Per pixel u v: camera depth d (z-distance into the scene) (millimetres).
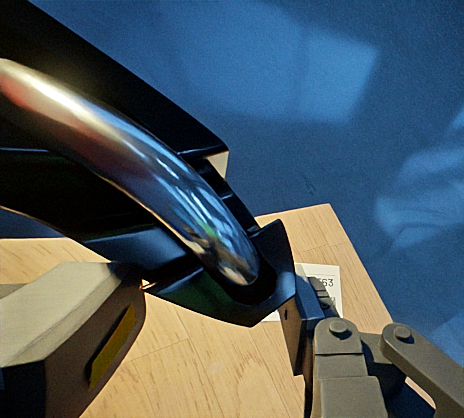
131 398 227
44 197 69
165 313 248
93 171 58
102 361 68
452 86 2826
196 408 236
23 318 62
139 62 1254
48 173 61
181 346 245
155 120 66
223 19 1551
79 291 68
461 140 2508
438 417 67
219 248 63
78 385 65
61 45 64
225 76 1425
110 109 62
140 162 57
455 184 2185
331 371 61
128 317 76
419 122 2243
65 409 64
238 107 1393
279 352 280
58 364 58
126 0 1338
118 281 72
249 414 250
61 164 61
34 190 66
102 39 1231
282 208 1306
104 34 1242
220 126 1304
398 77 2327
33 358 55
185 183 59
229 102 1378
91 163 57
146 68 1256
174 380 236
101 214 80
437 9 3183
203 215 60
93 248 82
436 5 3192
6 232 922
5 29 64
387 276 1482
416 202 1850
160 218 60
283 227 79
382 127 1957
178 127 68
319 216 367
